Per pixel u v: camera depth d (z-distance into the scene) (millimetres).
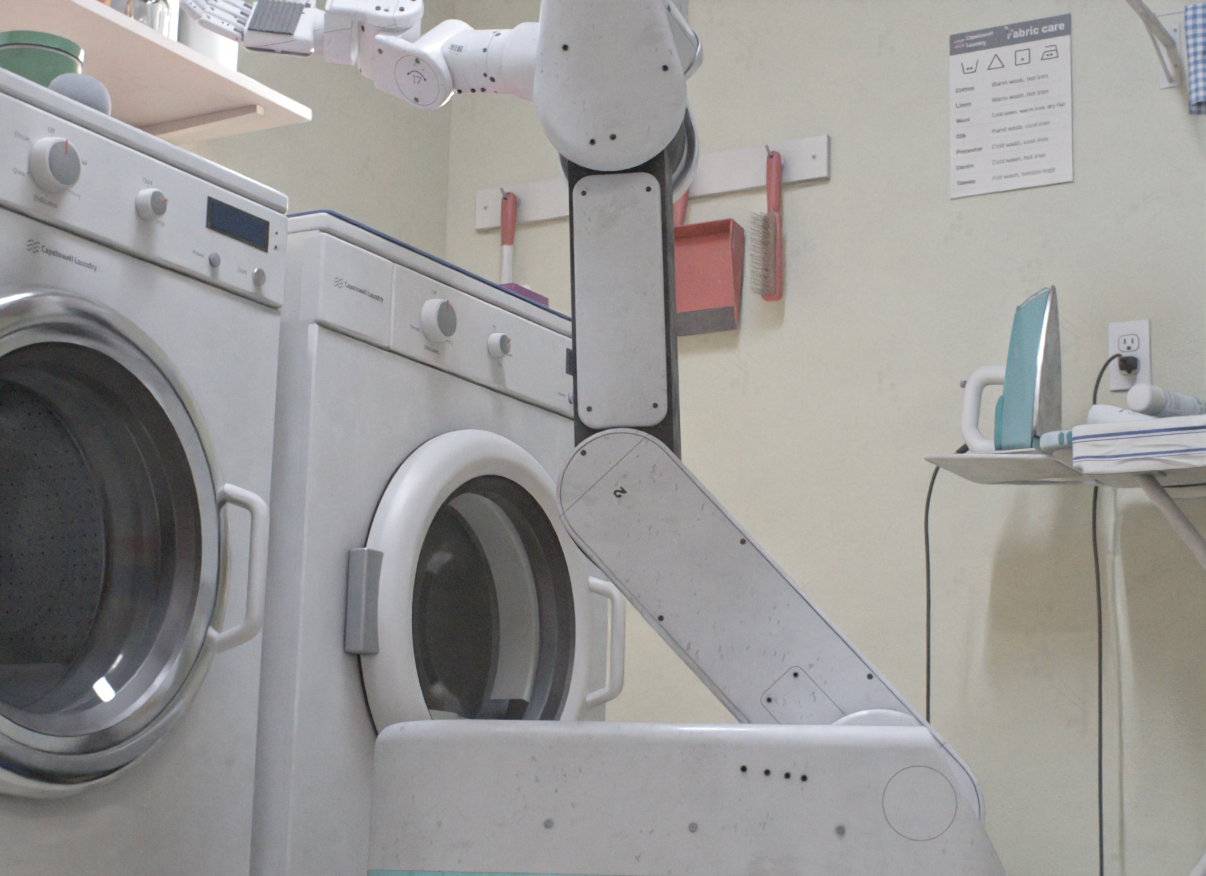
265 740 2427
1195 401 3236
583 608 2883
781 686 2101
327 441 2500
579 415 2221
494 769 1955
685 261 4013
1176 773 3418
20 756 1985
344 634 2500
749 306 3957
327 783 2451
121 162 2228
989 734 3582
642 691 3922
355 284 2565
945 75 3844
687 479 2152
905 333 3791
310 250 2525
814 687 2098
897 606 3705
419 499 2574
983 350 3712
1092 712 3503
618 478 2160
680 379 4002
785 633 2111
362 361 2572
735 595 2124
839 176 3913
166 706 2160
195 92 3362
